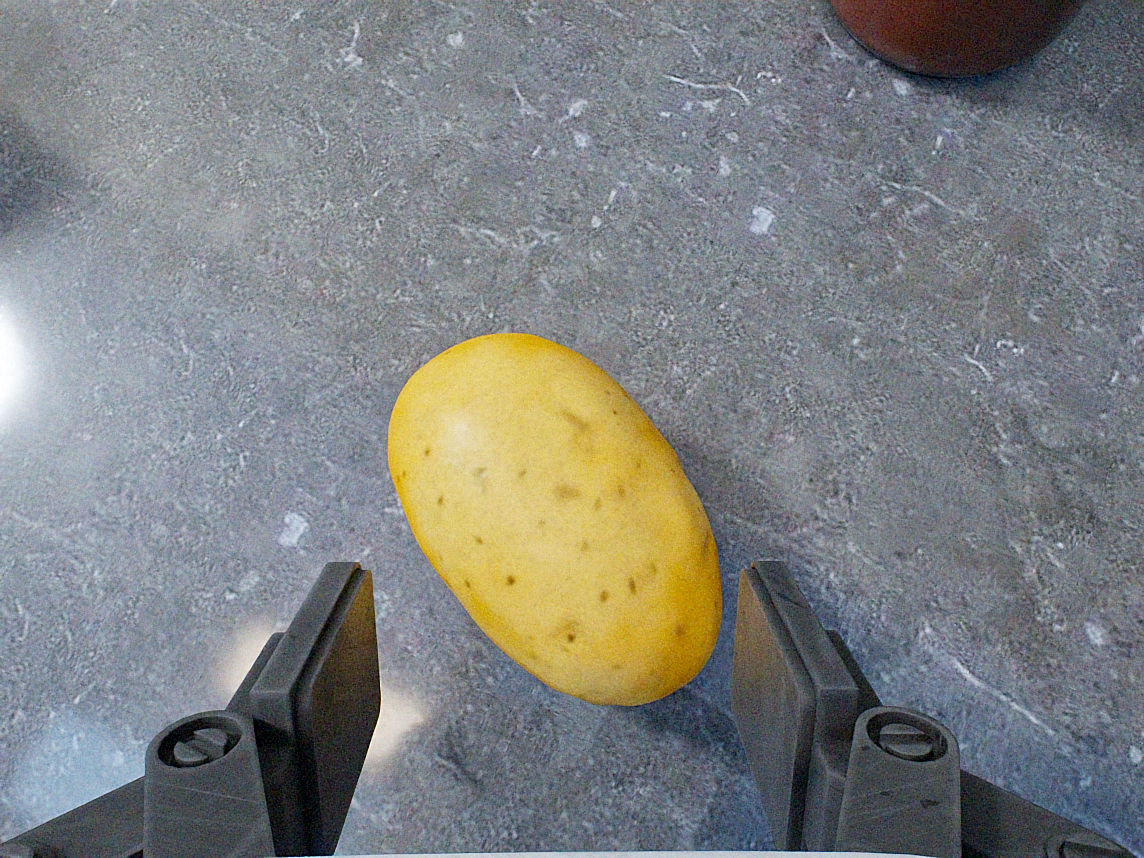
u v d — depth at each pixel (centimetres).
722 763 21.2
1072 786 21.0
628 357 24.3
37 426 23.9
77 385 24.3
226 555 22.8
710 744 21.4
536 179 26.0
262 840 8.4
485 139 26.4
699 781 21.1
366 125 26.6
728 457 23.4
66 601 22.5
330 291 25.0
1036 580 22.4
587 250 25.3
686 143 26.3
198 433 23.8
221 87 27.1
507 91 26.9
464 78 27.0
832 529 22.9
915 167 26.0
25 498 23.3
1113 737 21.3
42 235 25.6
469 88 26.9
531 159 26.2
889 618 22.2
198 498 23.3
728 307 24.7
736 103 26.7
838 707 10.6
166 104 26.9
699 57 27.2
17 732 21.6
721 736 21.4
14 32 27.8
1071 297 24.7
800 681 10.9
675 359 24.3
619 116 26.6
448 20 27.7
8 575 22.8
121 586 22.6
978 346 24.3
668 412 23.8
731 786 21.1
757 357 24.3
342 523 23.0
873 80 26.9
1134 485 23.1
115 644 22.2
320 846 11.3
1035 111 26.5
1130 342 24.3
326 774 11.4
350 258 25.3
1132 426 23.6
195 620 22.4
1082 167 25.9
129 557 22.9
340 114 26.7
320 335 24.6
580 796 21.1
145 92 27.0
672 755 21.3
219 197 25.9
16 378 24.3
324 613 12.3
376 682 14.5
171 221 25.7
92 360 24.5
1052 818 9.5
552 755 21.3
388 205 25.8
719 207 25.6
